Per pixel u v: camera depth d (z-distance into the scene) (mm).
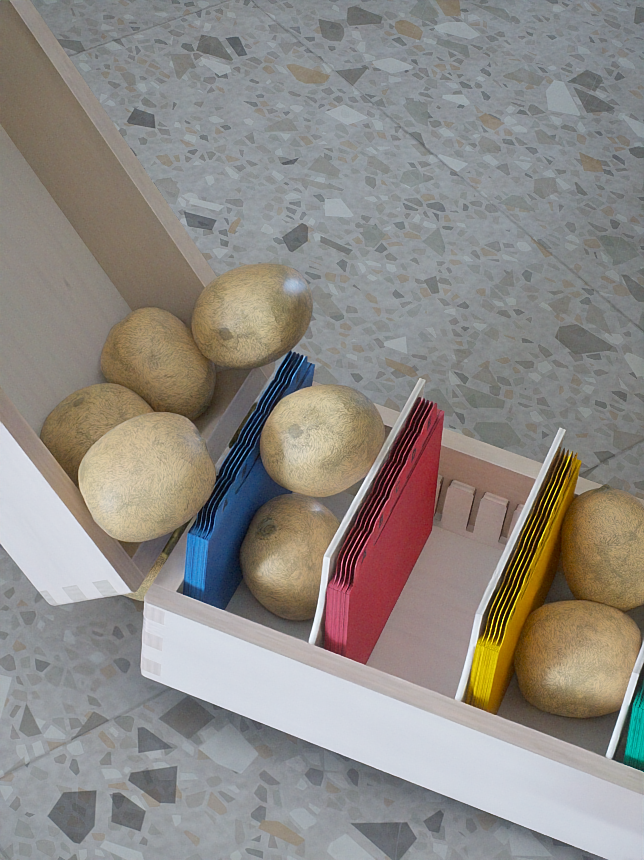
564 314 959
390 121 1064
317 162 1035
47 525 732
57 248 800
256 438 756
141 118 1055
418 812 752
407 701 720
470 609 810
